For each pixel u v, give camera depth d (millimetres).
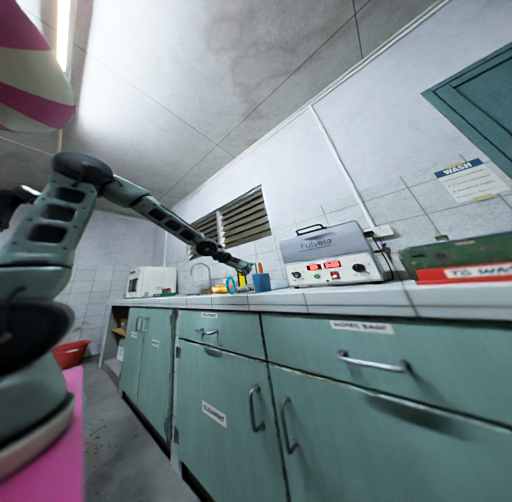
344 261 583
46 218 337
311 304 409
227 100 1268
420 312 287
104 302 2306
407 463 266
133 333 1172
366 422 307
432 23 891
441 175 737
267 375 453
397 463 273
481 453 227
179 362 735
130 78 1090
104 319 2242
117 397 1140
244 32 935
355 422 317
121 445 769
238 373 517
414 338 290
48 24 851
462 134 725
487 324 246
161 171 1947
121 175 1955
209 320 662
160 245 2840
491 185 640
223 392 539
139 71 1060
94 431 864
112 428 873
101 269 2419
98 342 2121
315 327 399
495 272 282
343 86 1165
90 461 706
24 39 398
